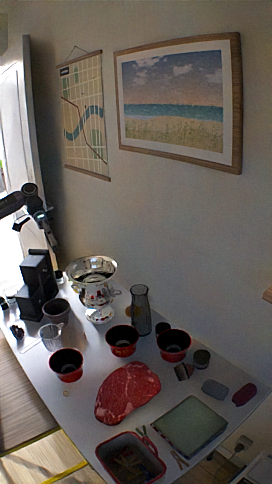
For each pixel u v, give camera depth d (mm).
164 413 812
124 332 1090
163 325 1115
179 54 708
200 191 872
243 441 1028
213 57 633
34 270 1226
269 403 888
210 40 615
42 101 1541
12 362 1161
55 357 961
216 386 835
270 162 654
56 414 809
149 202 1084
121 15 829
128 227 1249
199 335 1103
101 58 1004
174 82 766
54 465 1213
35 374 958
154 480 524
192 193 901
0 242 3639
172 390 892
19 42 1186
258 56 556
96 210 1423
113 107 1057
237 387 872
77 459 1263
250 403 804
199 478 1127
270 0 449
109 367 996
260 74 576
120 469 625
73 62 1147
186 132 806
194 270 1010
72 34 1092
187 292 1079
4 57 1463
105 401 845
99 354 1053
